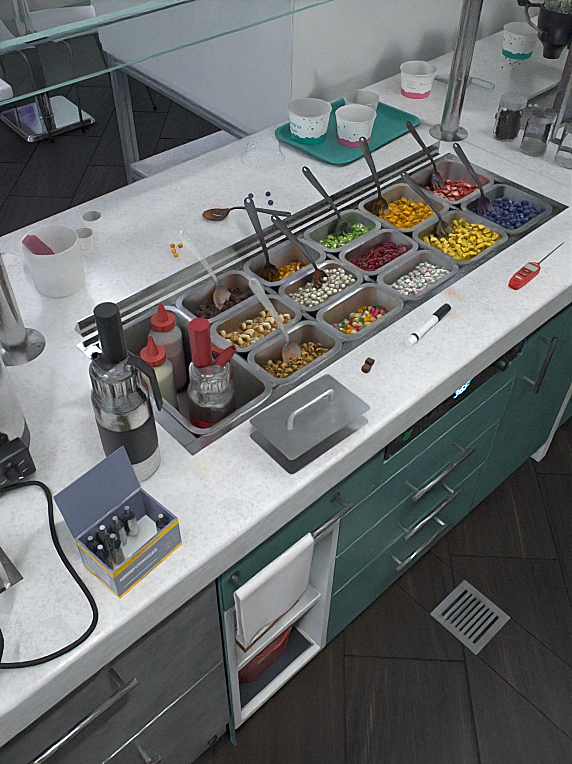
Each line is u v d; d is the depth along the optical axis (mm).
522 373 1650
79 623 949
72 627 945
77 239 1390
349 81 2200
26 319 1383
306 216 1623
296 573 1231
